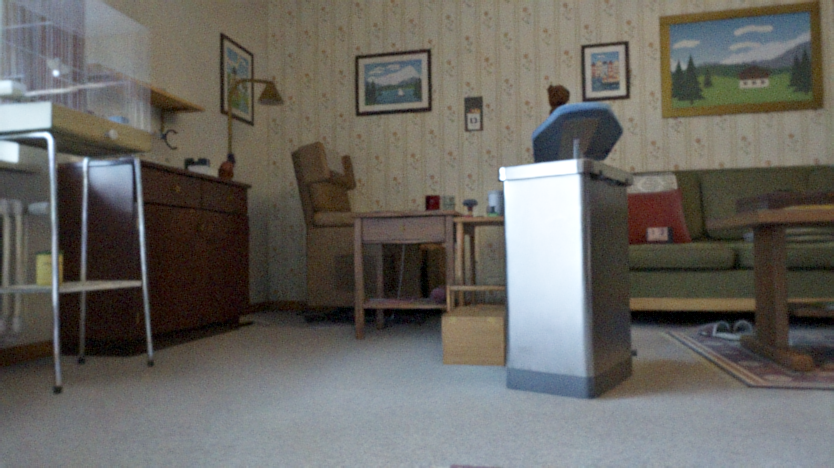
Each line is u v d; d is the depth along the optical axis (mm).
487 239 3958
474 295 2994
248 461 1139
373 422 1391
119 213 2341
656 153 3734
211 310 2832
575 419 1392
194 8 3455
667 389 1678
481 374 1921
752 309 2826
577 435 1271
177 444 1249
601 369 1638
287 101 4310
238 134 3928
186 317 2634
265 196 4293
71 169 2397
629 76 3766
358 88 4171
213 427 1369
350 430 1331
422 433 1301
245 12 4056
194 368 2095
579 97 3849
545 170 1632
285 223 4288
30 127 1760
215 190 2889
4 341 2183
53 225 1762
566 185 1620
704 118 3677
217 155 3668
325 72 4250
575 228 1603
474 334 2077
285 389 1746
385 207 4123
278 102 3600
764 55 3600
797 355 1874
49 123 1745
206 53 3570
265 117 4319
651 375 1868
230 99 3435
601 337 1646
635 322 3246
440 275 3357
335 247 3302
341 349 2467
